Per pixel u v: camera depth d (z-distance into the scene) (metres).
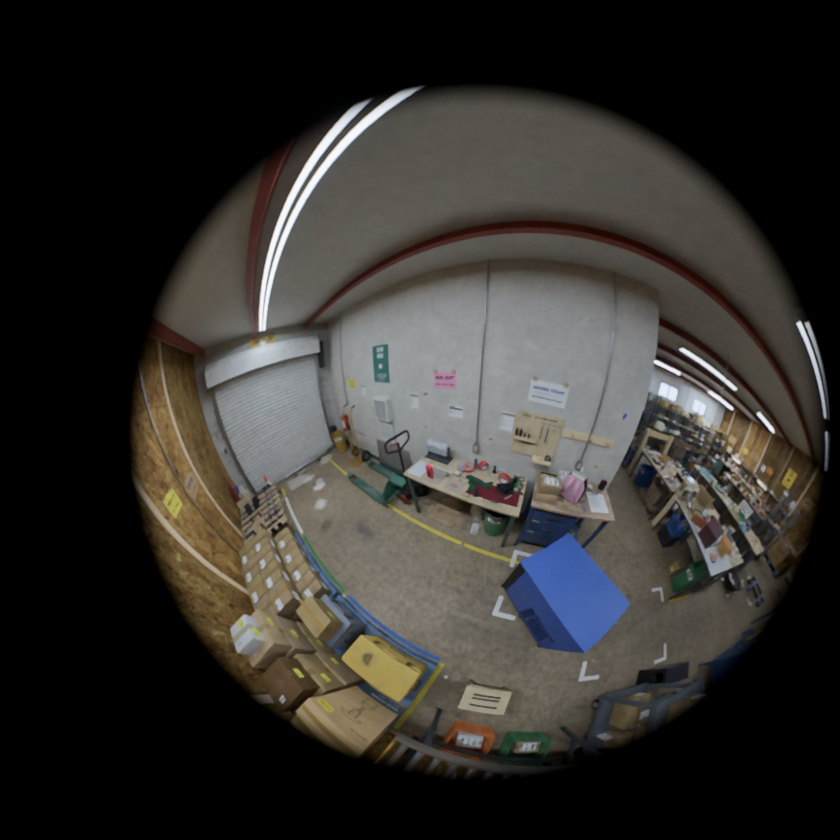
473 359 1.632
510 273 1.116
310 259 0.391
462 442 2.115
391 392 2.256
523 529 1.629
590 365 1.232
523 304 1.226
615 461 1.451
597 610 0.491
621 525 1.892
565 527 1.410
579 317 1.091
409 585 1.239
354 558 1.332
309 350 1.996
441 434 2.195
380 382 2.266
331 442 3.263
